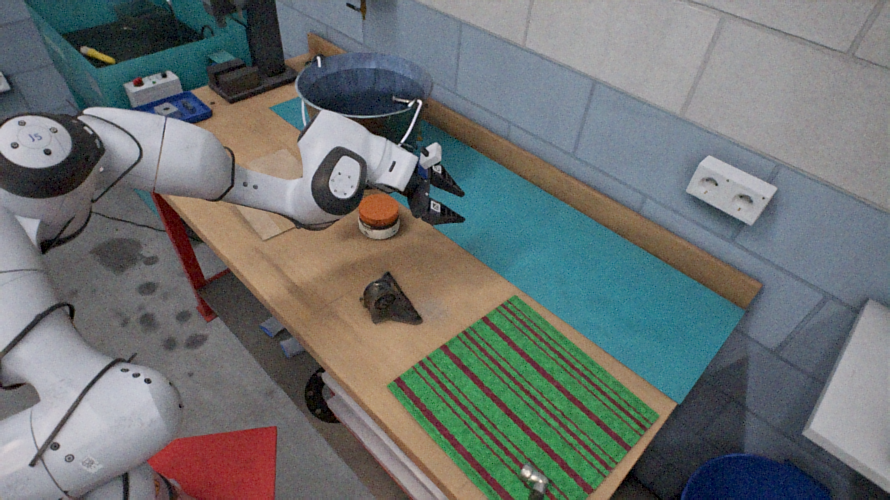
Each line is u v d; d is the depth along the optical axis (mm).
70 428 505
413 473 939
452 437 844
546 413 885
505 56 1239
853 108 796
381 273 1097
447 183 993
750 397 1208
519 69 1228
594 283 1112
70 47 1734
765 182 947
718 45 893
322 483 1628
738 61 883
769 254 1010
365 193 1282
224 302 1900
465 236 1192
